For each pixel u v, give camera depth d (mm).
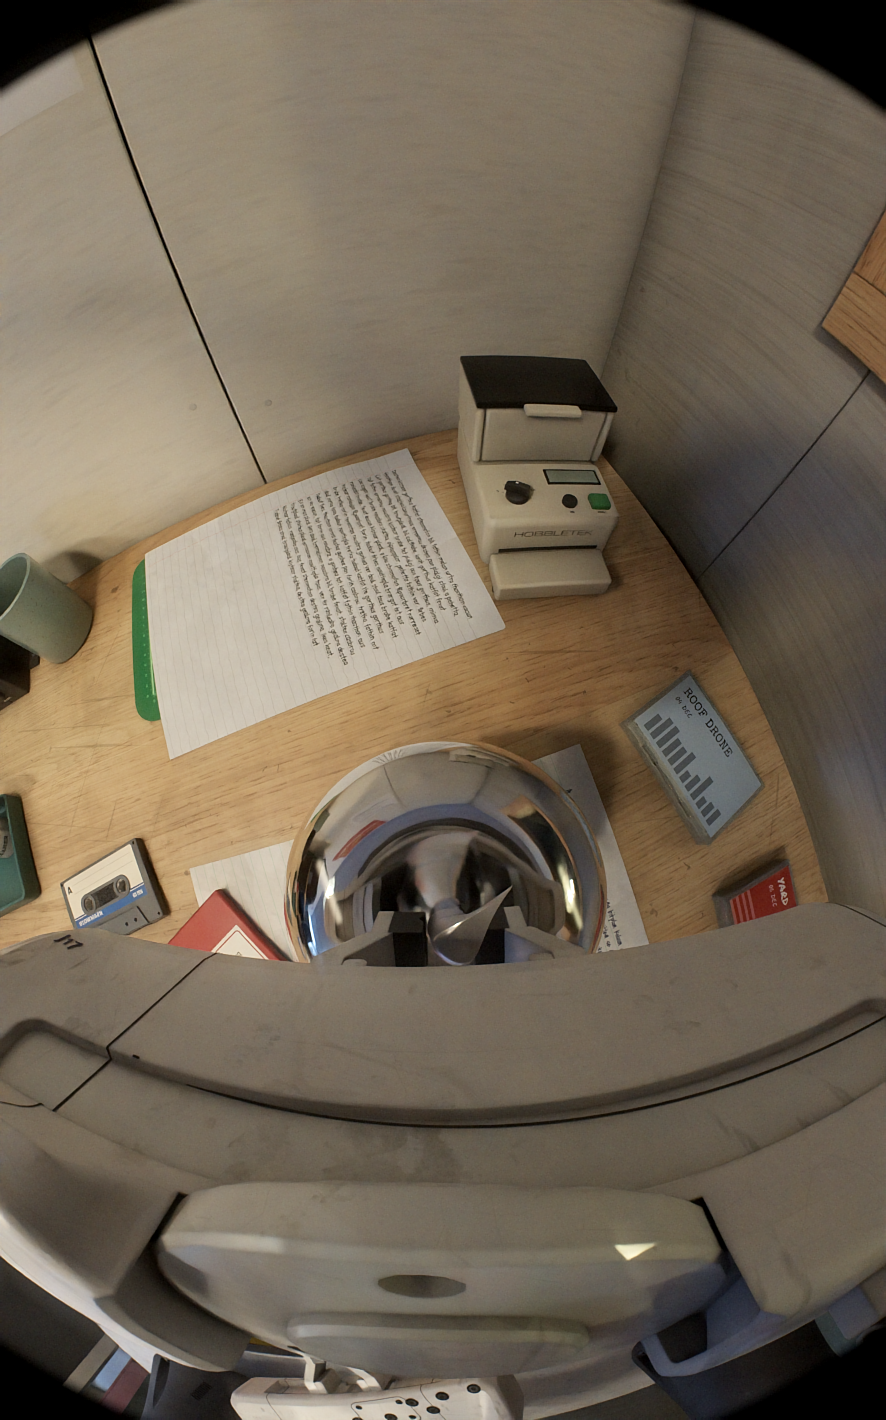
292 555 334
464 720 296
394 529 339
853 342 107
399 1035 54
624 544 335
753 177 77
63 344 154
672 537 376
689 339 226
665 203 145
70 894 254
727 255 143
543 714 296
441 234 185
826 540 208
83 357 172
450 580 326
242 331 217
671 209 146
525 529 280
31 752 296
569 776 283
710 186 106
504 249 204
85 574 346
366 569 328
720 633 312
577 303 262
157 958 71
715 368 222
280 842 276
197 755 293
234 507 357
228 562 335
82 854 272
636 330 269
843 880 262
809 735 283
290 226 153
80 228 89
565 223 183
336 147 105
